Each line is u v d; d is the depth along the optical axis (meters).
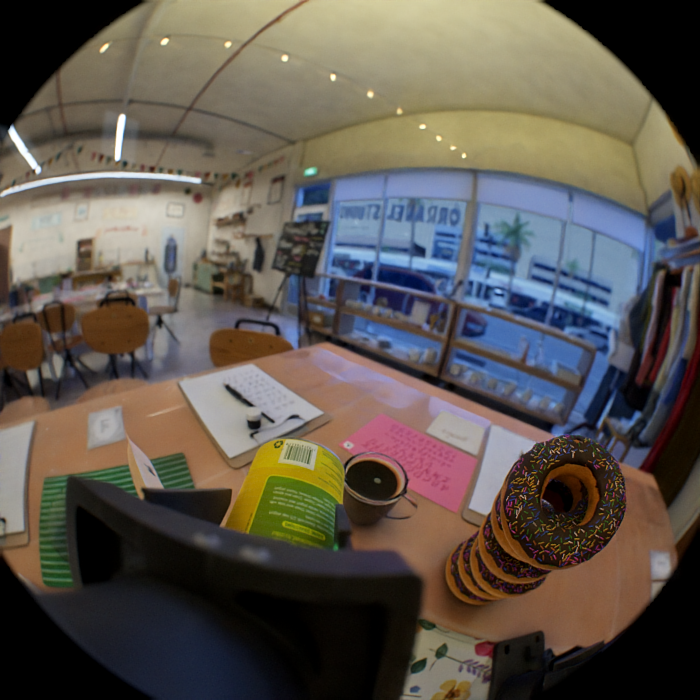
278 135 3.417
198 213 6.351
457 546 0.220
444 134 2.197
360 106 2.374
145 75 0.817
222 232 6.125
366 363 0.836
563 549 0.065
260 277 5.085
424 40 0.855
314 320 3.611
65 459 0.191
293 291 4.825
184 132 2.713
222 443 0.369
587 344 1.435
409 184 2.660
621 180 0.865
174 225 5.873
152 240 5.497
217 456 0.345
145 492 0.055
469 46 0.739
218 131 2.980
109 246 4.421
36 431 0.184
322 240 2.093
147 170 4.012
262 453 0.158
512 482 0.122
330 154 3.391
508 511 0.109
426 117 2.243
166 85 1.226
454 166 2.182
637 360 0.790
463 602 0.152
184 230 6.224
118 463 0.251
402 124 2.490
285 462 0.143
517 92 1.110
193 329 3.115
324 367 0.756
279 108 2.473
